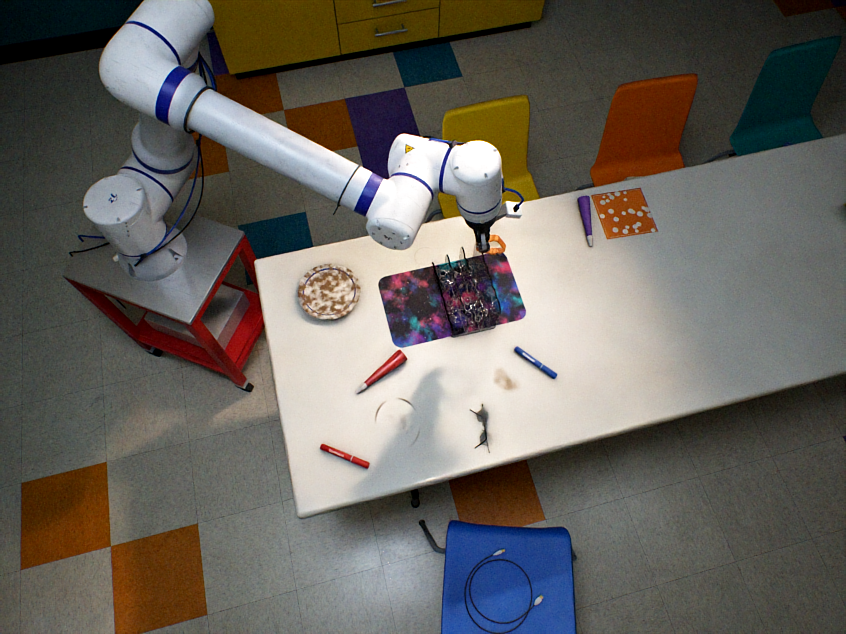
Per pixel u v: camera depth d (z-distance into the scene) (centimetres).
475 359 170.4
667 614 211.3
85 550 216.8
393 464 158.1
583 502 226.4
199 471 228.8
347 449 159.5
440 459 158.8
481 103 203.1
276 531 220.5
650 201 193.4
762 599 213.8
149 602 210.3
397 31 295.4
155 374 244.2
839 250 187.0
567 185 285.5
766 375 169.9
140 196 162.0
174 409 238.4
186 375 244.2
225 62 314.0
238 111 116.4
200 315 182.8
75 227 271.8
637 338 173.8
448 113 201.8
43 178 282.4
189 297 181.2
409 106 303.8
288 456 158.7
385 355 170.5
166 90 112.8
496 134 214.1
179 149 161.0
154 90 112.7
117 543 217.9
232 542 218.7
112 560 215.6
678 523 223.8
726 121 303.1
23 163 285.7
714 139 298.3
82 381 242.5
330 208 278.1
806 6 338.1
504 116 209.2
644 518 224.4
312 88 307.7
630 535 221.8
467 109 203.2
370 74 312.2
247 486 226.8
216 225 191.7
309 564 216.1
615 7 335.4
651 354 171.9
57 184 281.1
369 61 315.9
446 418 163.3
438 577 215.0
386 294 178.2
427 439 160.9
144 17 115.1
